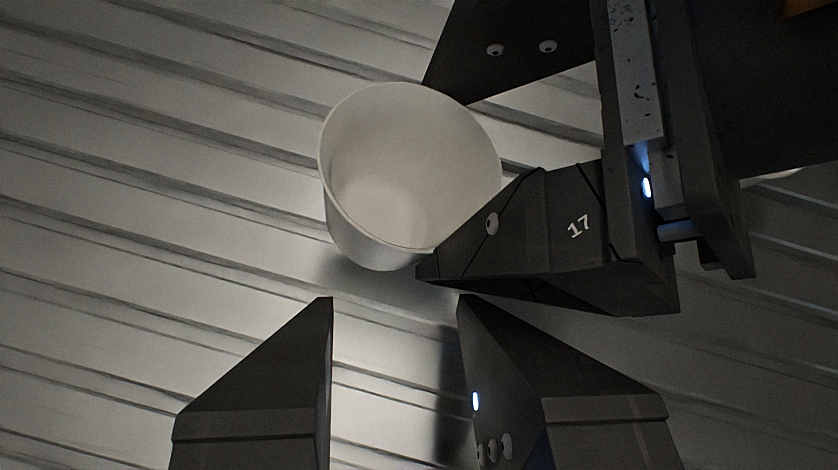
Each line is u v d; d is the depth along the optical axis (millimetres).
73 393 266
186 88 323
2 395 262
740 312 321
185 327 293
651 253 128
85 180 299
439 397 298
